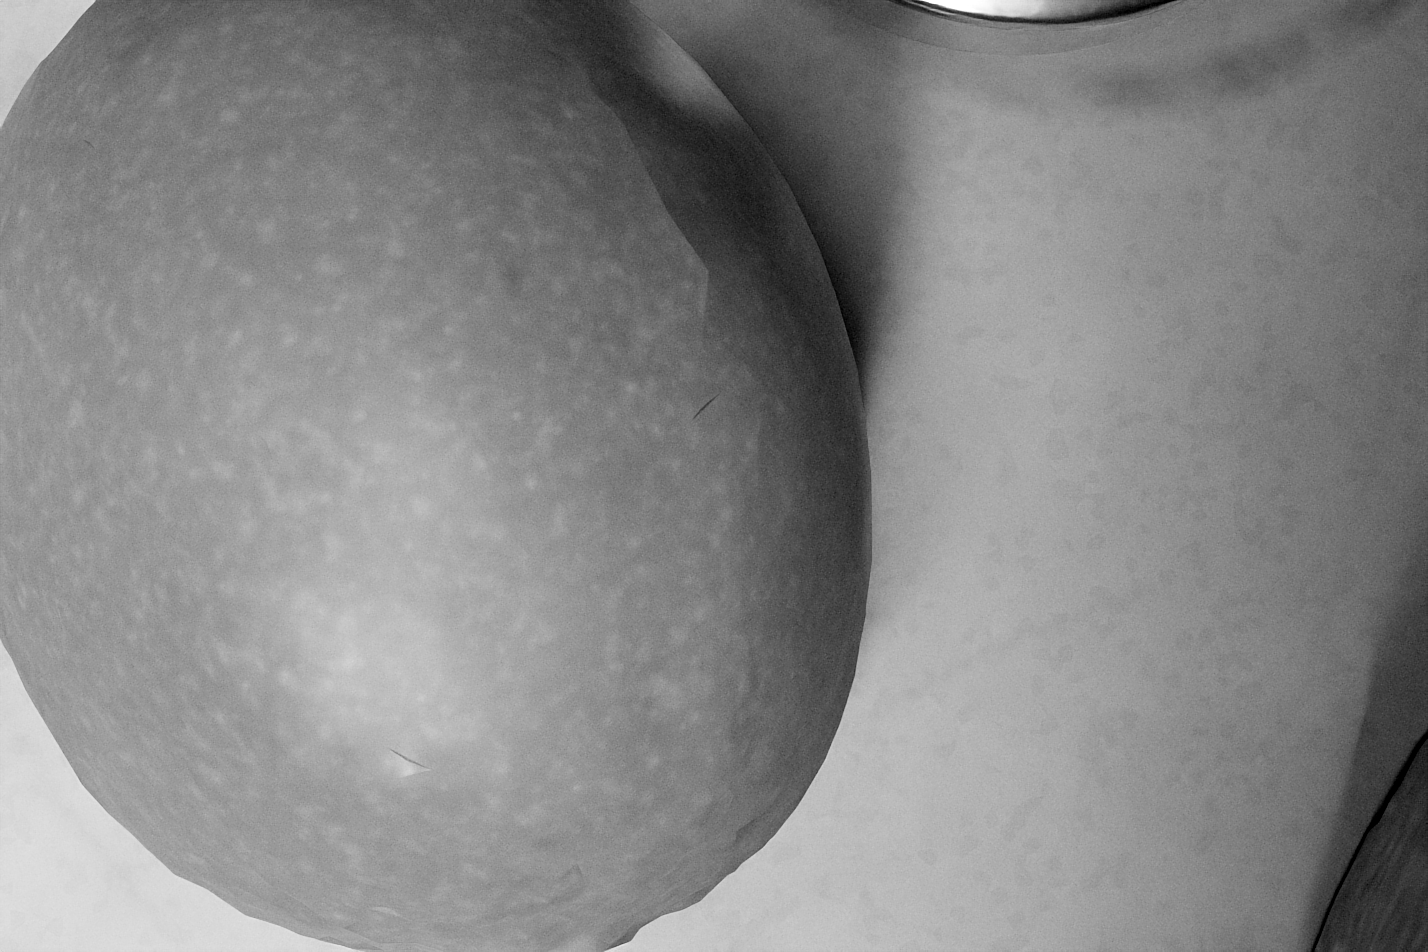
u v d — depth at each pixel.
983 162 0.196
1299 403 0.193
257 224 0.135
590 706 0.133
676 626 0.134
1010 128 0.197
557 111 0.141
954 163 0.196
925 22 0.190
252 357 0.132
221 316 0.133
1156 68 0.198
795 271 0.148
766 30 0.198
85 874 0.187
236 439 0.132
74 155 0.143
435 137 0.137
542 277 0.134
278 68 0.141
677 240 0.140
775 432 0.140
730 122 0.154
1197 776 0.188
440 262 0.133
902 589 0.190
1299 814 0.187
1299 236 0.195
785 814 0.150
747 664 0.137
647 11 0.199
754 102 0.197
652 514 0.133
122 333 0.135
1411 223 0.195
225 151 0.138
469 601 0.130
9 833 0.187
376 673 0.131
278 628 0.131
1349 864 0.187
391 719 0.131
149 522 0.133
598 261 0.136
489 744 0.132
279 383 0.132
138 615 0.135
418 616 0.130
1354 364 0.193
